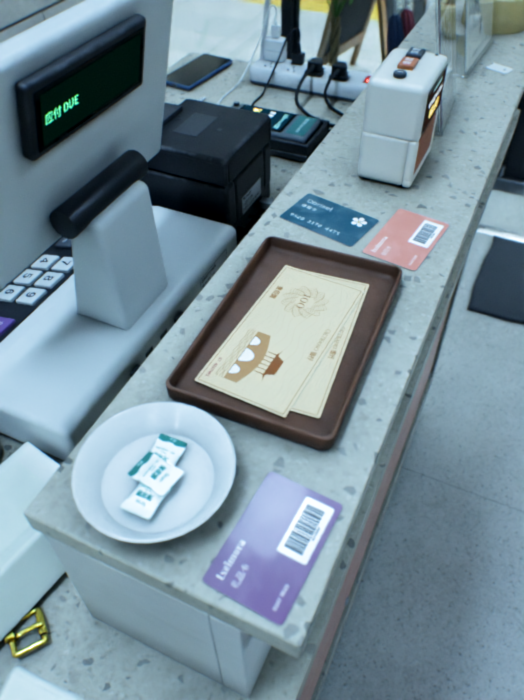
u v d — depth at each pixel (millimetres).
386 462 613
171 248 752
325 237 590
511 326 2015
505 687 1275
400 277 524
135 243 619
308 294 526
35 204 531
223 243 766
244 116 833
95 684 475
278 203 632
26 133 461
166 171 803
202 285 739
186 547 373
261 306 516
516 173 2608
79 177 576
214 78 1256
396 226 600
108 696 469
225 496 372
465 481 1615
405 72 580
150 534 367
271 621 342
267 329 497
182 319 513
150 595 390
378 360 478
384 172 640
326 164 685
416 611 1384
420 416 1765
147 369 475
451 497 1583
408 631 1355
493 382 1850
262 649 455
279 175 991
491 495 1585
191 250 748
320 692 1273
